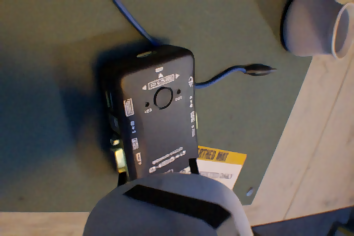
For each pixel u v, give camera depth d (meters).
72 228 0.226
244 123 0.323
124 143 0.197
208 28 0.244
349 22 0.302
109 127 0.208
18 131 0.174
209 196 0.122
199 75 0.255
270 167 0.406
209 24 0.244
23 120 0.173
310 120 0.443
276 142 0.386
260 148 0.364
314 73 0.402
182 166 0.235
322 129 0.488
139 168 0.207
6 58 0.156
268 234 2.938
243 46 0.280
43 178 0.194
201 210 0.094
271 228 2.932
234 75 0.285
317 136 0.483
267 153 0.380
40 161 0.189
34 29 0.161
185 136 0.225
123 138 0.195
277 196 0.456
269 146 0.377
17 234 0.197
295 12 0.293
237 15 0.261
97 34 0.186
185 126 0.222
